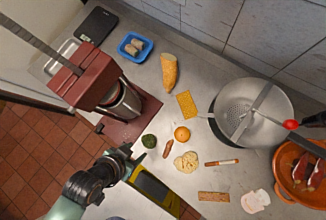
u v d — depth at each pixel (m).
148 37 0.749
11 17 0.690
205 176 0.576
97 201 0.332
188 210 1.336
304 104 0.534
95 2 0.844
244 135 0.501
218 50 0.595
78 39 0.785
